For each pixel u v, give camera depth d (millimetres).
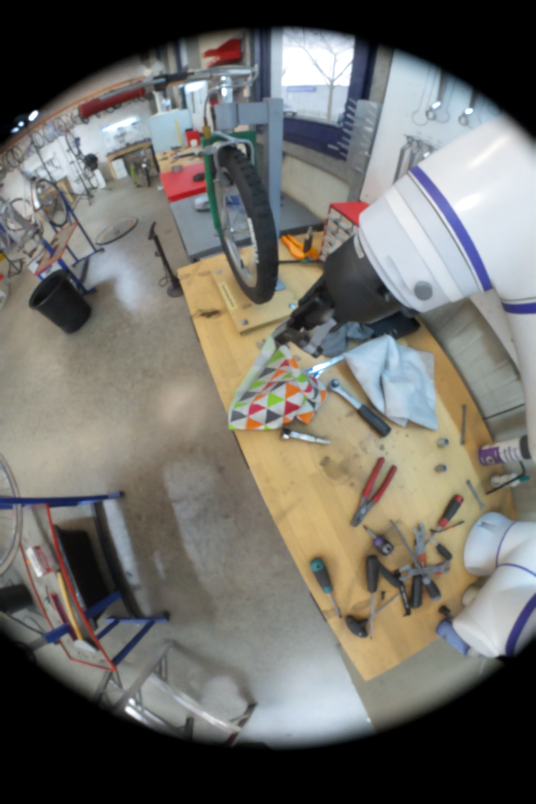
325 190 885
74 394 1425
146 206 2574
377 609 346
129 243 2147
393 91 192
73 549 847
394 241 104
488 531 347
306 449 499
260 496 1210
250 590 993
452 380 564
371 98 267
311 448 500
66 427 1325
